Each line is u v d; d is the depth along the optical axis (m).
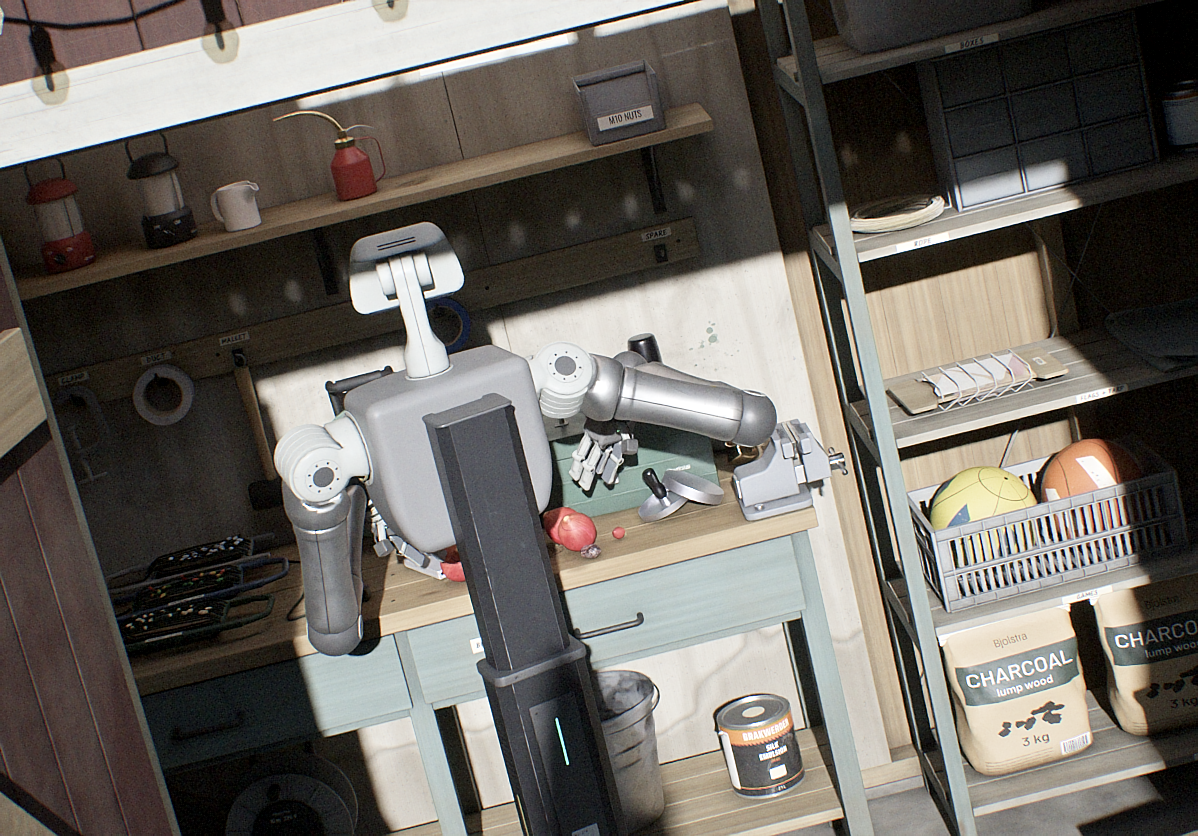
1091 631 5.535
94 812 2.896
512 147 5.071
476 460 4.058
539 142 5.054
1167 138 4.961
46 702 2.826
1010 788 5.126
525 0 2.907
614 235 5.130
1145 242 5.322
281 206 5.038
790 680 5.418
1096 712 5.371
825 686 4.819
